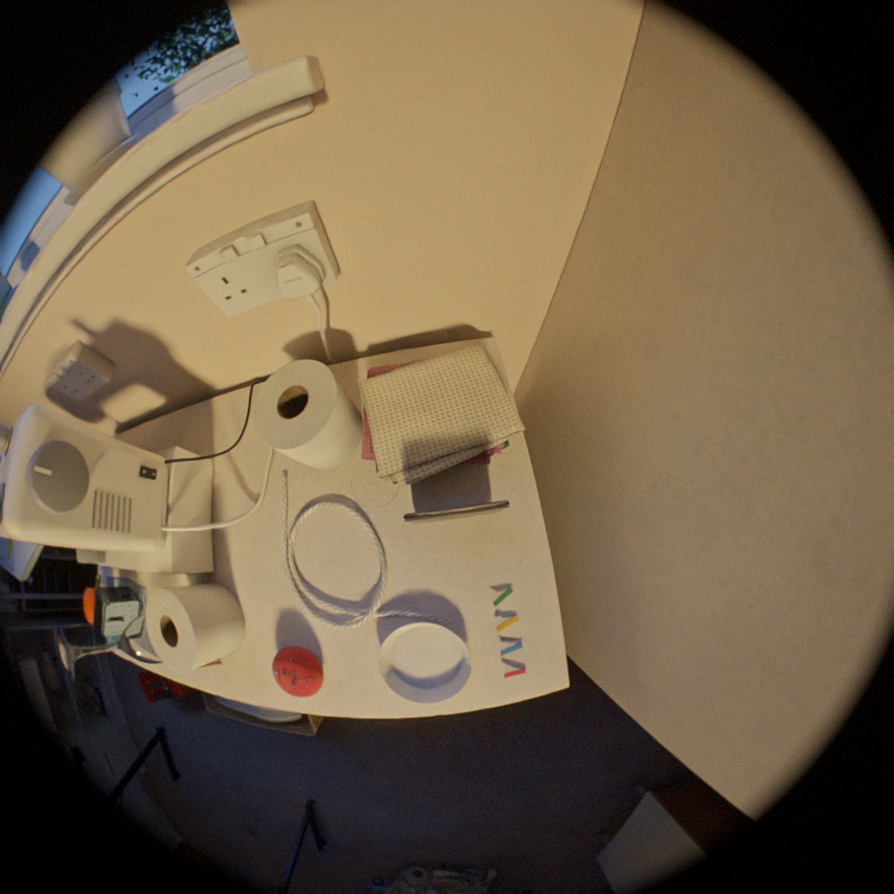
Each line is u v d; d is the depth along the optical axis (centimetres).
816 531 6.5
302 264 20.6
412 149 16.1
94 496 14.6
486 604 29.9
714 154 6.7
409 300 34.6
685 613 17.6
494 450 33.4
